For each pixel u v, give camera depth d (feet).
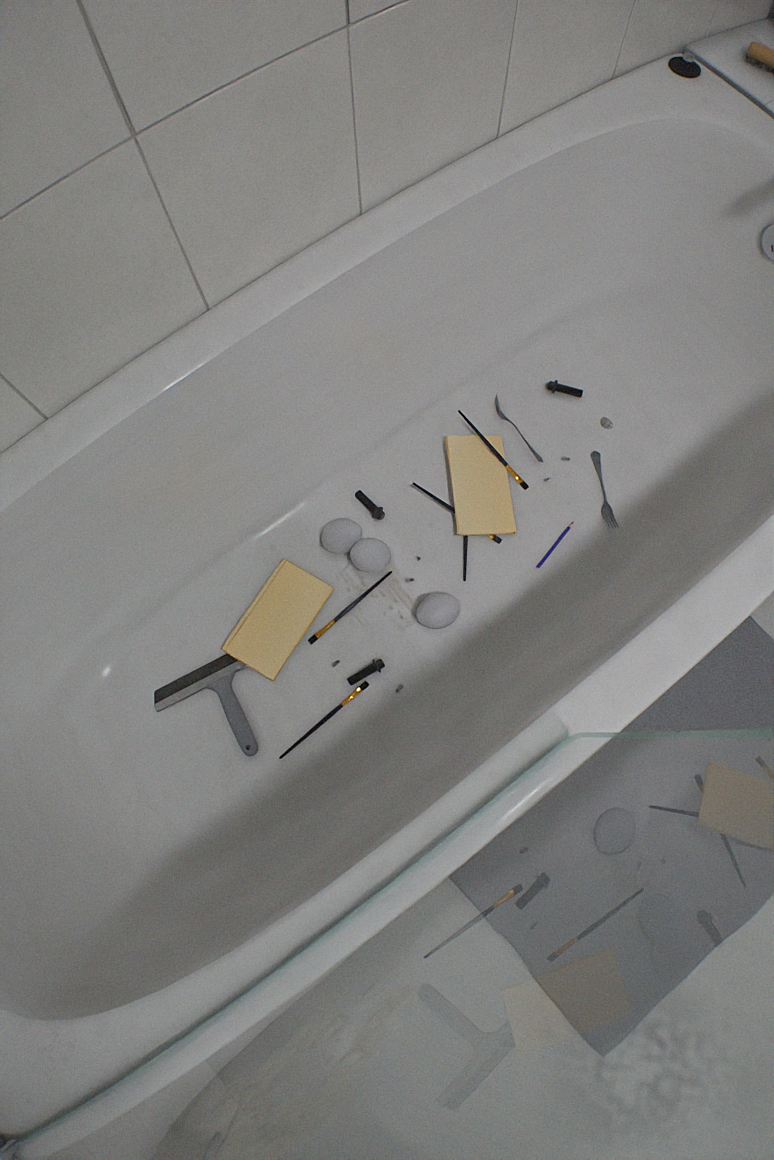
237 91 1.819
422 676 3.538
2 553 2.529
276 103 1.944
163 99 1.690
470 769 2.132
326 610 3.651
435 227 2.713
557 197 3.038
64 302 2.070
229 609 3.659
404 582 3.683
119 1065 1.865
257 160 2.098
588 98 2.825
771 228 2.955
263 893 2.573
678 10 2.656
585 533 3.726
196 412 2.698
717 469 3.699
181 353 2.499
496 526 3.713
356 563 3.546
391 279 2.821
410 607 3.645
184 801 3.375
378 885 1.999
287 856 2.980
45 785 3.024
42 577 2.838
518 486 3.813
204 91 1.749
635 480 3.798
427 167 2.675
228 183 2.105
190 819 3.347
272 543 3.739
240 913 2.438
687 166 3.047
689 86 2.855
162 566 3.456
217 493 3.298
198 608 3.655
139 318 2.363
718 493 3.532
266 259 2.544
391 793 2.831
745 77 2.886
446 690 3.501
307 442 3.464
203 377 2.556
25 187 1.643
